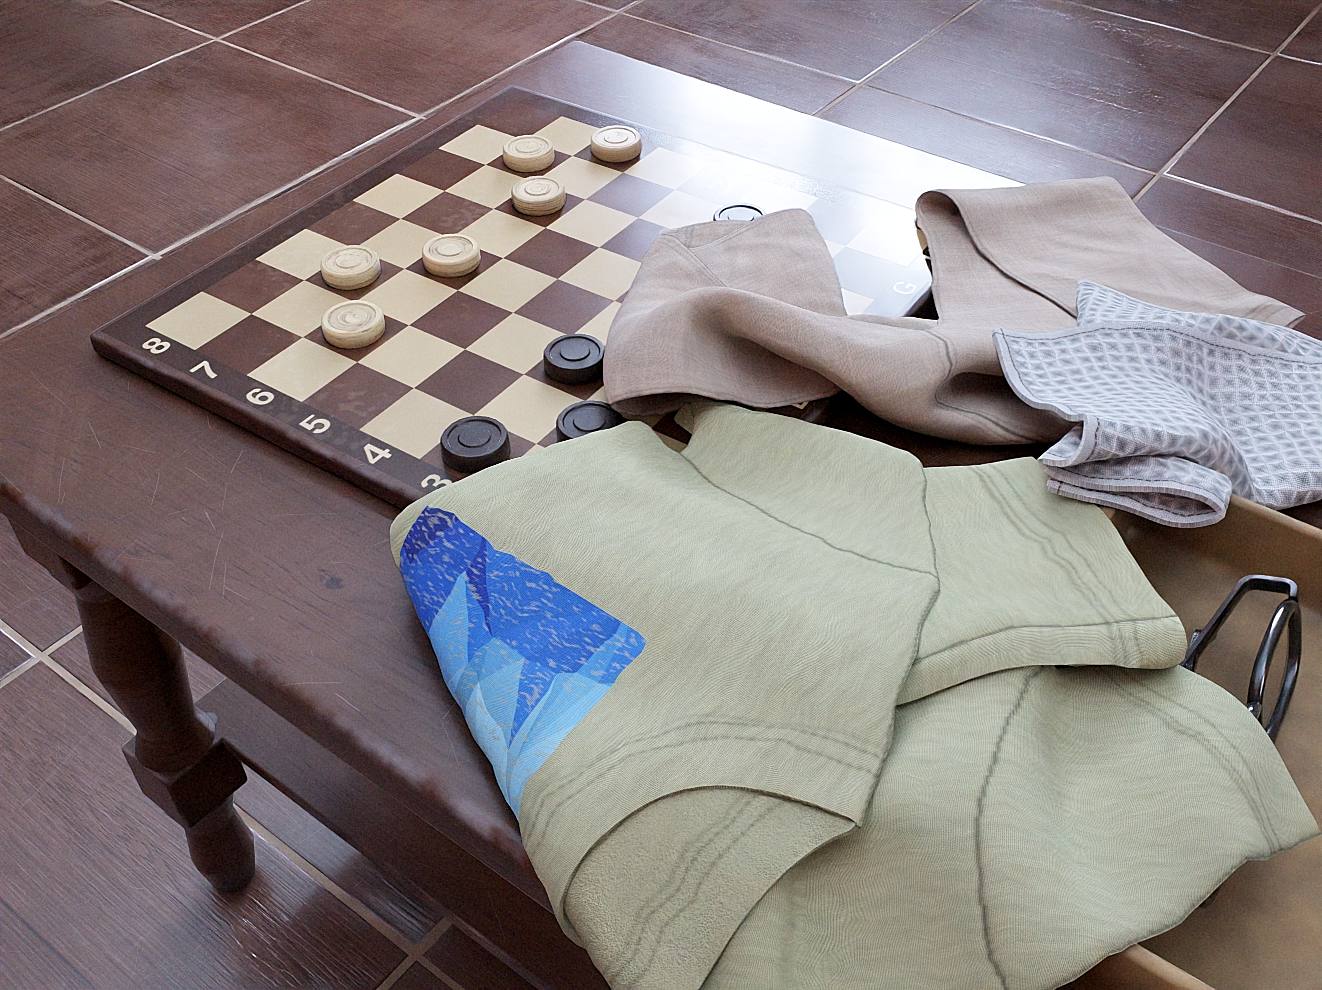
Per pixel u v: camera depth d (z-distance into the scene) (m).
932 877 0.368
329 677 0.473
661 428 0.557
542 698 0.428
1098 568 0.445
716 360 0.554
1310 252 1.443
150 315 0.624
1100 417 0.484
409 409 0.568
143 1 2.013
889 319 0.593
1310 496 0.523
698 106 0.806
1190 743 0.388
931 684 0.410
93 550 0.526
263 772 0.770
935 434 0.555
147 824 0.917
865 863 0.382
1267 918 0.392
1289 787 0.385
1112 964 0.354
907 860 0.373
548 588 0.450
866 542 0.473
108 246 1.486
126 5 2.005
